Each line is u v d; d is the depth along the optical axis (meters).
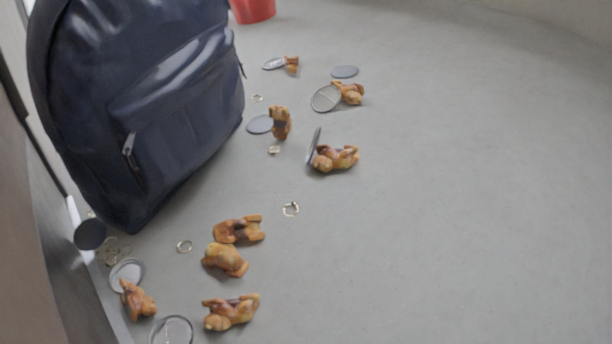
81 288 0.371
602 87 0.623
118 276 0.474
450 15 0.990
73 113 0.390
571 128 0.545
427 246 0.437
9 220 0.249
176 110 0.456
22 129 0.502
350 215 0.497
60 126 0.399
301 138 0.642
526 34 0.848
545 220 0.424
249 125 0.689
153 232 0.531
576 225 0.404
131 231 0.523
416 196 0.501
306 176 0.568
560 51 0.760
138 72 0.419
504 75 0.702
